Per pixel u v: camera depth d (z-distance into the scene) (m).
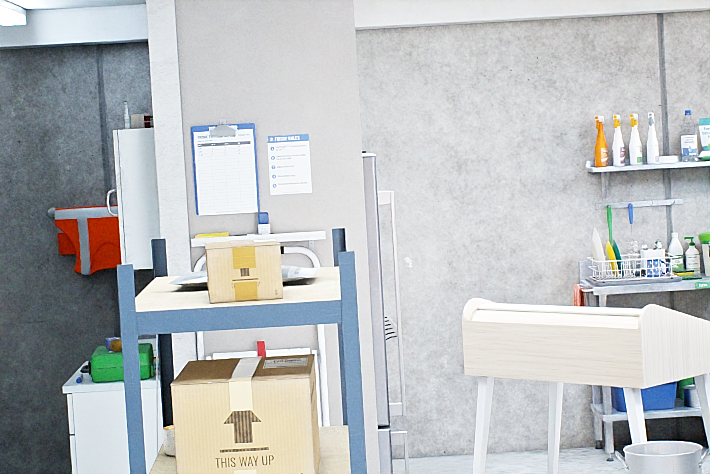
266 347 6.491
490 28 9.516
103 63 9.480
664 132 9.585
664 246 9.608
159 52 6.401
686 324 7.806
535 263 9.596
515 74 9.534
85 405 6.593
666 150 9.591
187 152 6.443
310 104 6.444
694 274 9.433
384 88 9.520
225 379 3.943
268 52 6.429
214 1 6.414
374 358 6.526
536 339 7.975
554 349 7.907
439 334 9.605
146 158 6.675
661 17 9.543
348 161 6.459
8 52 9.459
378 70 9.514
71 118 9.488
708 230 9.609
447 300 9.595
